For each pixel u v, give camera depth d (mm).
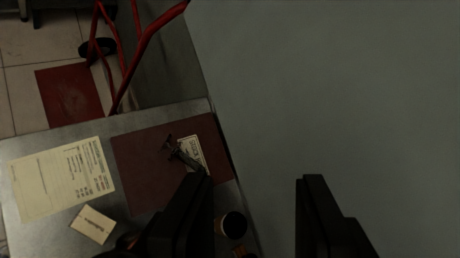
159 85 1477
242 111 341
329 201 75
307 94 256
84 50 1680
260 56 299
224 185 954
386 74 196
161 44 1368
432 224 187
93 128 858
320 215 68
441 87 170
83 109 1707
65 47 1788
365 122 215
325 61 235
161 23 842
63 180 787
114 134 875
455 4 158
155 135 898
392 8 186
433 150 180
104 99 1779
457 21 158
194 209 75
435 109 175
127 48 1817
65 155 808
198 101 1014
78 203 783
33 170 768
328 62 233
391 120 198
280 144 296
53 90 1679
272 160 311
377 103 205
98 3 1258
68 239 749
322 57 237
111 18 1963
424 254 194
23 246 710
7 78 1614
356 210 234
